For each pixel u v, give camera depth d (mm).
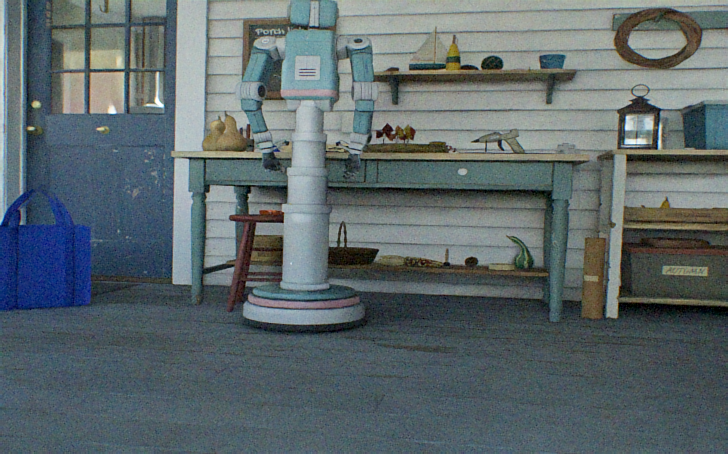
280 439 1296
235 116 3413
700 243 2738
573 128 3122
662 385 1731
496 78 3113
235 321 2495
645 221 2771
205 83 3412
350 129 3265
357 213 3326
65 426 1346
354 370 1822
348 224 3342
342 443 1281
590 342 2241
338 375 1767
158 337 2191
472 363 1924
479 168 2617
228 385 1655
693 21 2959
